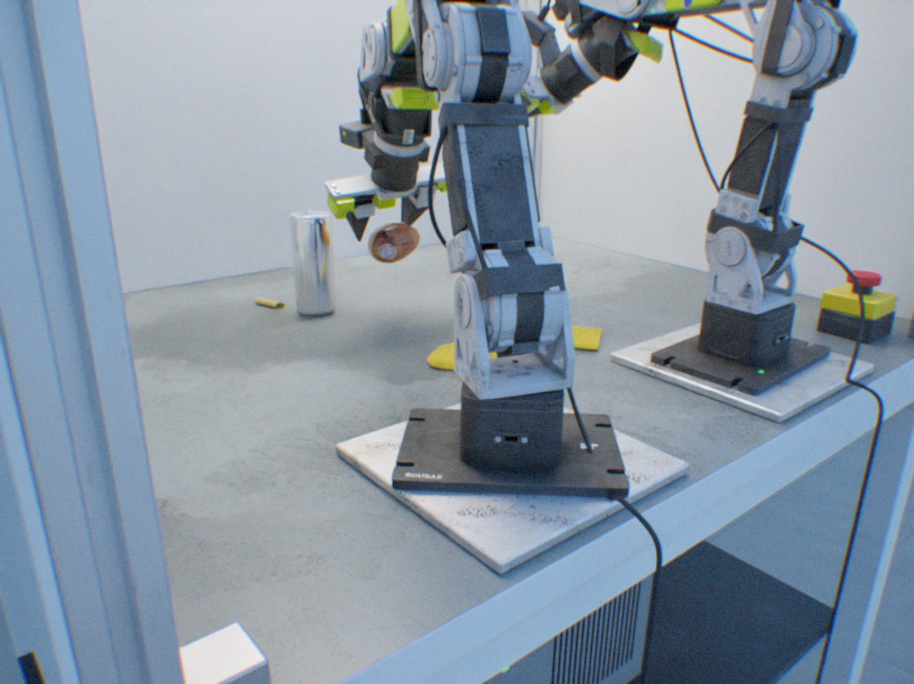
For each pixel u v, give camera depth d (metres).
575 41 0.878
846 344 0.910
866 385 0.786
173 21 1.004
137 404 0.277
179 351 0.846
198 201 1.095
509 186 0.570
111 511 0.291
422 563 0.486
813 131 1.055
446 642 0.438
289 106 1.146
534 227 0.573
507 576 0.474
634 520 0.542
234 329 0.922
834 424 0.755
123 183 1.020
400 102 0.742
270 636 0.420
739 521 1.828
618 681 1.006
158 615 0.307
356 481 0.582
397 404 0.720
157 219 1.064
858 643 1.111
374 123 0.795
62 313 0.259
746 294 0.802
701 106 1.182
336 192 0.824
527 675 0.851
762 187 0.737
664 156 1.255
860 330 0.763
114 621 0.304
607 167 1.354
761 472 0.668
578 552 0.505
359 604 0.447
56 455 0.262
